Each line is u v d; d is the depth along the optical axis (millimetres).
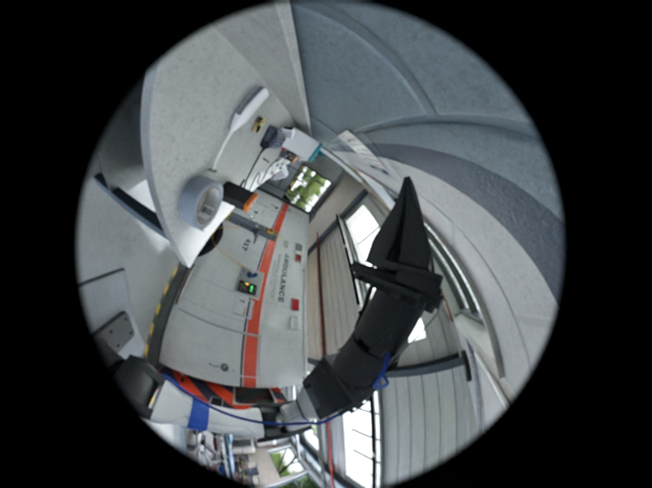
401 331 58
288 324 1469
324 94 98
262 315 1327
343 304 2750
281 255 2213
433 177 114
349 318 2407
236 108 76
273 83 64
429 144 66
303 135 417
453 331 547
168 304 458
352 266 104
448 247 212
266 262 1907
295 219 3238
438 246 683
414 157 121
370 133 166
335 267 3668
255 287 1499
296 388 2226
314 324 3329
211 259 1239
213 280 1119
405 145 113
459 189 69
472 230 79
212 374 381
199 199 115
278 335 1267
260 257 1882
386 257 70
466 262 135
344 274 3194
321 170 5928
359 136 222
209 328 735
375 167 390
